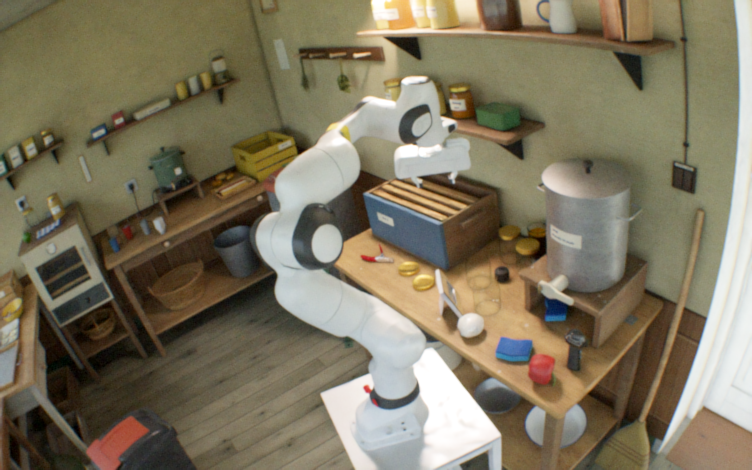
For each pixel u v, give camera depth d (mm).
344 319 996
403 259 1919
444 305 1632
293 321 3028
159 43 2710
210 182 3240
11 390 1642
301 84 2895
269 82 3271
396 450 1208
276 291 953
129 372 2828
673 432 1704
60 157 2554
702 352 1400
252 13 3004
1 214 2376
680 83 1029
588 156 1436
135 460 1621
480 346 1430
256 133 3351
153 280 3229
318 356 2708
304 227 868
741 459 1413
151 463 1686
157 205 3087
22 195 2448
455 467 1771
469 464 1905
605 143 1354
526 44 1423
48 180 2545
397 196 1988
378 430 1222
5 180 2336
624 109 1234
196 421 2388
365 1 1987
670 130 1128
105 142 2723
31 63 2204
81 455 2086
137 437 1681
